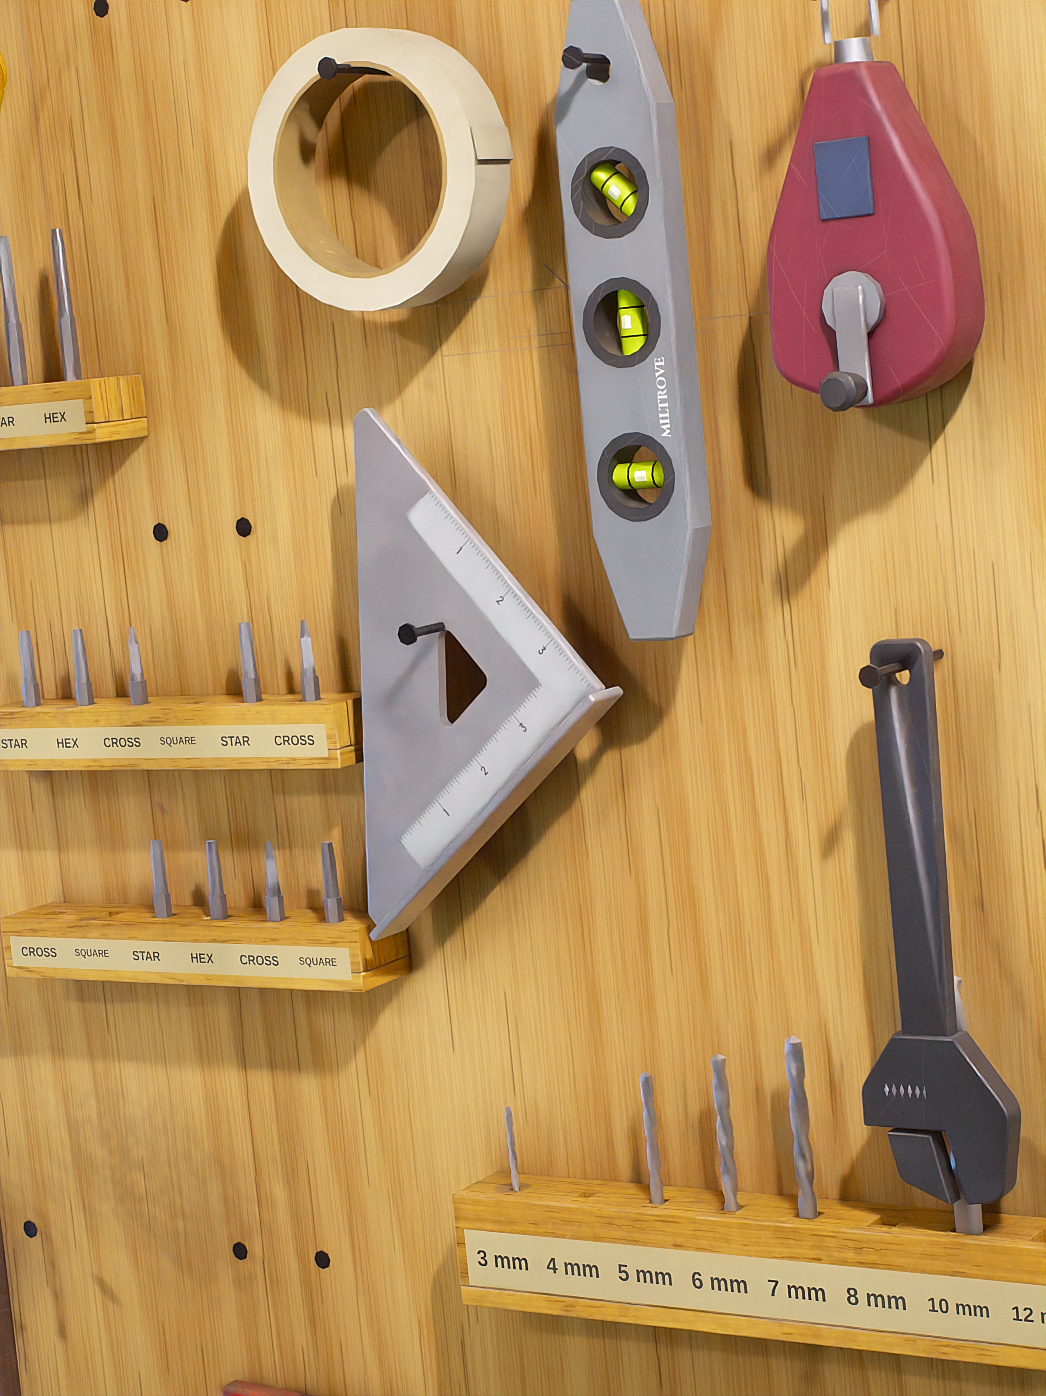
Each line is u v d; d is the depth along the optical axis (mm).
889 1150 1107
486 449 1155
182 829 1267
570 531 1140
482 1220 1172
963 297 1003
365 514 1149
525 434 1144
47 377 1269
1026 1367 1053
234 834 1252
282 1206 1269
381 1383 1254
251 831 1247
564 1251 1152
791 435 1083
